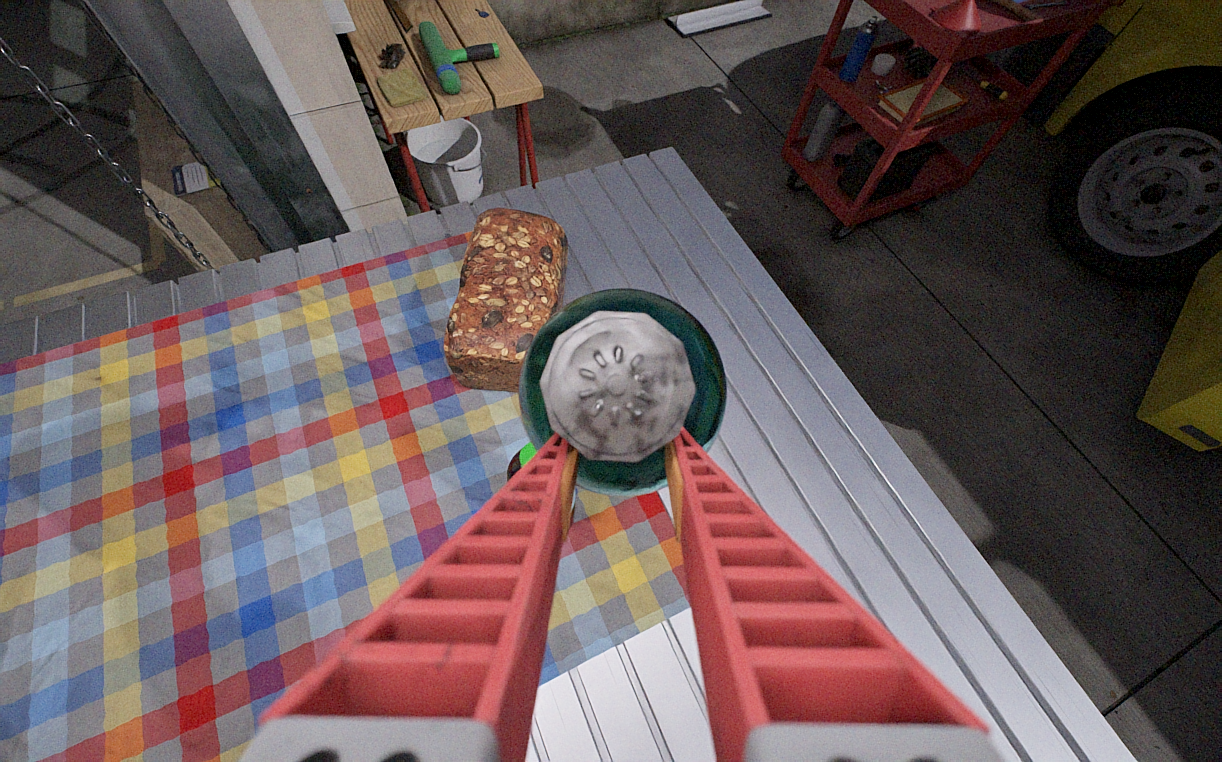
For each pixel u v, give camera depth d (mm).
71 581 561
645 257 826
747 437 686
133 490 610
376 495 622
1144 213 1891
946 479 1639
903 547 627
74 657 528
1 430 636
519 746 72
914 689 65
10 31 2483
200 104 914
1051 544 1557
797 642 77
